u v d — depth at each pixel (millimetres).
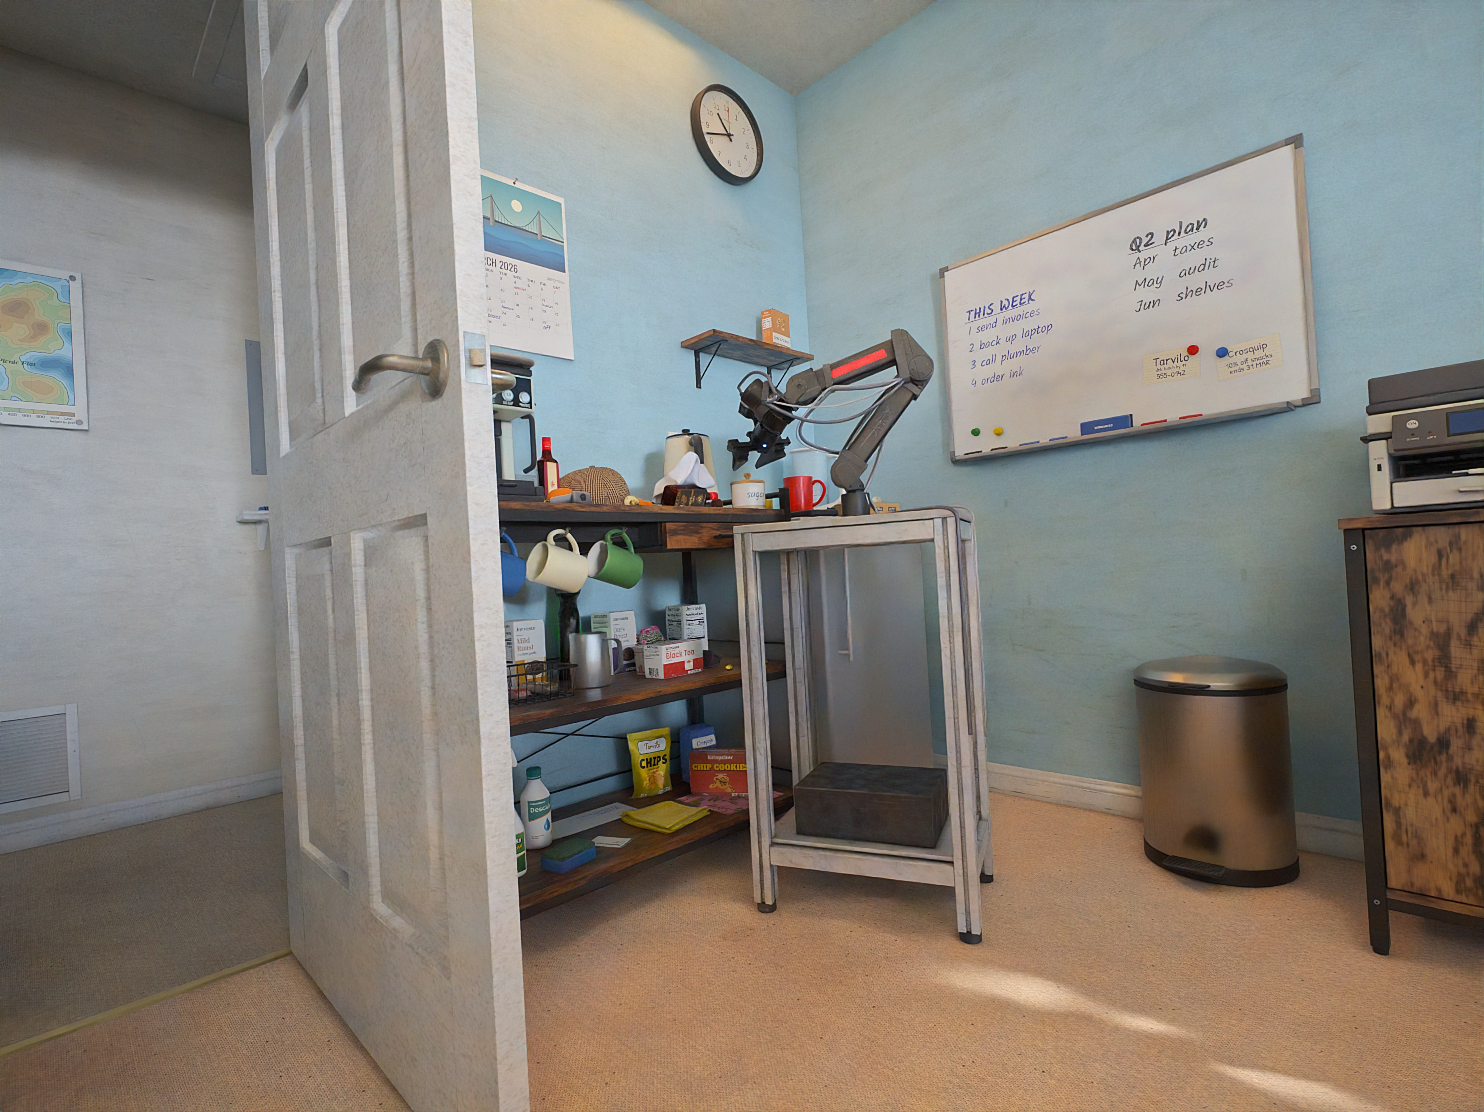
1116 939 1318
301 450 1249
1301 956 1232
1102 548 1951
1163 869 1593
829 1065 1029
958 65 2201
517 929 800
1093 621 1974
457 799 828
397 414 922
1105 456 1938
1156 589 1861
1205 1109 911
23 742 2176
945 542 1343
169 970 1399
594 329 2004
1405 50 1496
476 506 790
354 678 1083
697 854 1826
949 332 2236
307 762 1300
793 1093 978
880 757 1957
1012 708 2146
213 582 2520
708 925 1456
